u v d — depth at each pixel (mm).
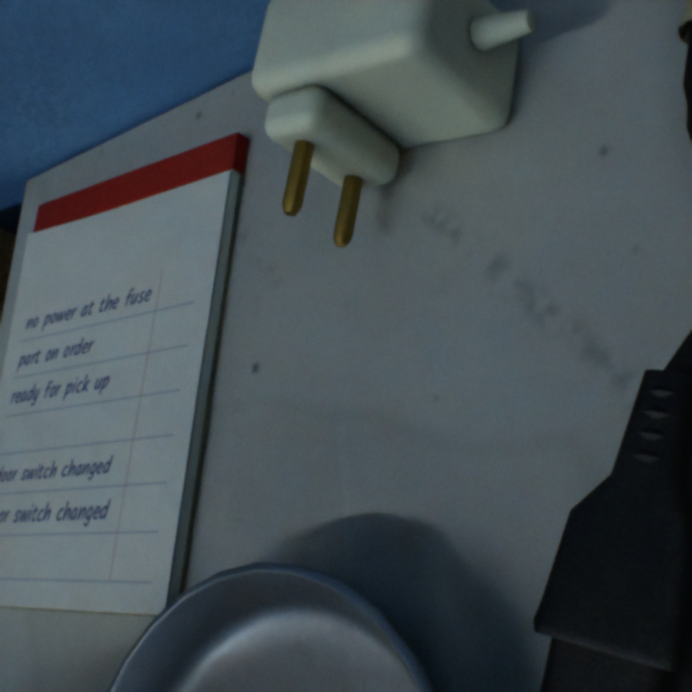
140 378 286
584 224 215
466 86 222
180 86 325
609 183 214
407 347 235
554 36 237
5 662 292
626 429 177
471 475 213
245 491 253
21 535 299
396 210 252
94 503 281
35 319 332
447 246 237
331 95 230
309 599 212
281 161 286
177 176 307
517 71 241
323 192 271
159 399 278
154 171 316
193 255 290
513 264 223
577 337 207
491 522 206
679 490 167
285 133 232
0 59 315
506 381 215
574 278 212
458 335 227
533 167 229
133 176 323
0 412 328
